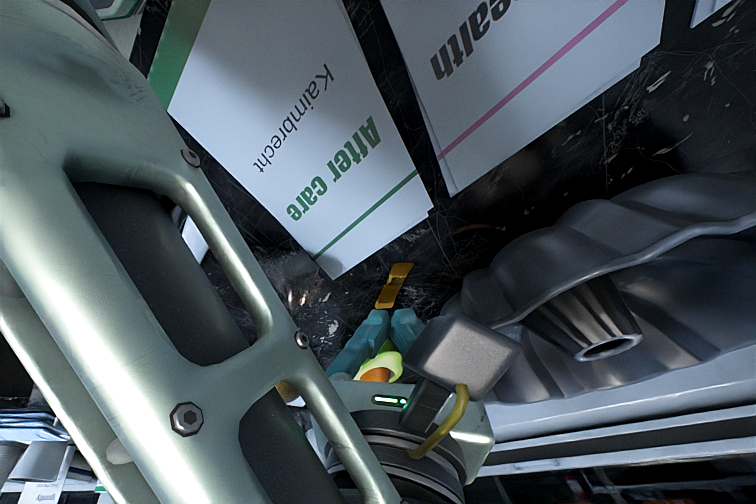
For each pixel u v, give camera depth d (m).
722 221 0.141
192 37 0.135
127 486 0.075
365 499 0.073
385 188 0.197
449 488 0.100
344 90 0.152
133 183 0.060
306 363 0.069
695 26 0.135
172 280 0.060
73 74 0.052
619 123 0.168
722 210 0.143
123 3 0.553
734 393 0.289
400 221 0.219
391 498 0.071
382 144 0.174
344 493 0.095
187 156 0.067
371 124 0.165
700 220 0.147
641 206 0.167
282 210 0.210
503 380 0.342
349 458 0.071
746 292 0.216
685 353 0.252
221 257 0.069
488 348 0.079
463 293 0.246
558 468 0.359
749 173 0.166
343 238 0.232
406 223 0.220
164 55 0.140
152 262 0.058
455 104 0.157
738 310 0.223
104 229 0.055
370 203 0.206
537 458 0.380
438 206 0.211
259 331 0.070
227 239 0.067
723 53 0.142
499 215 0.218
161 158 0.061
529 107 0.158
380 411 0.121
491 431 0.112
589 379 0.301
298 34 0.134
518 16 0.130
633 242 0.157
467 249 0.245
